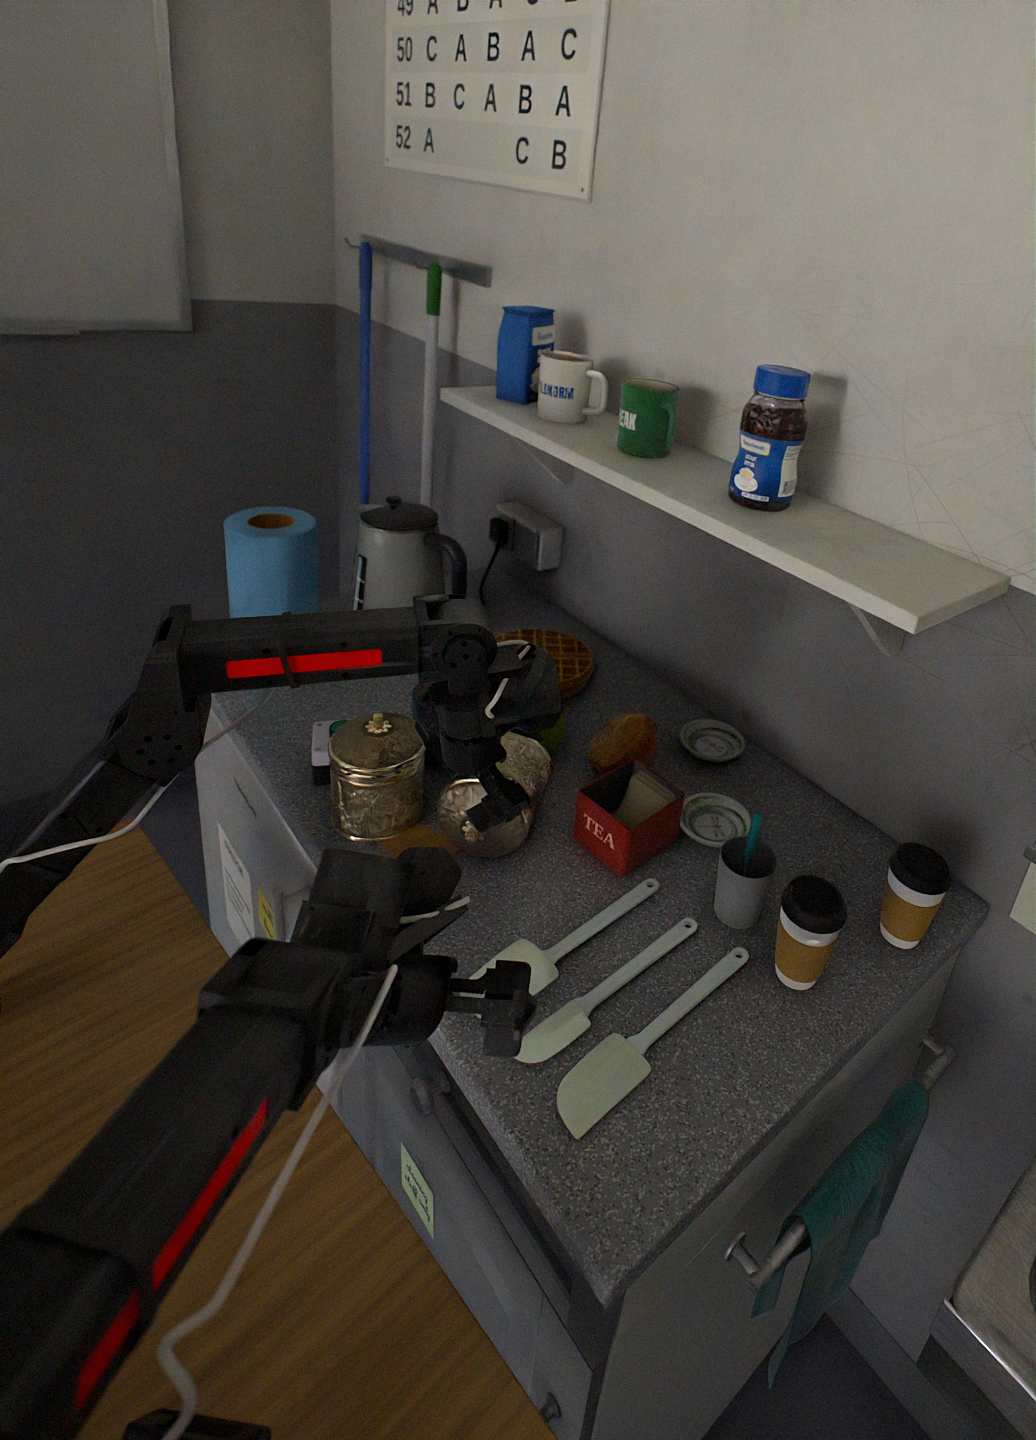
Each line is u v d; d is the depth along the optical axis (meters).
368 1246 0.631
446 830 0.926
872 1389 1.250
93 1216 0.306
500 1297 0.802
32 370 1.682
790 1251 0.705
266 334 1.961
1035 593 0.884
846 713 1.099
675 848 0.999
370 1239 0.636
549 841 0.980
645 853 0.959
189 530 2.007
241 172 1.804
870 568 0.861
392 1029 0.543
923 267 0.914
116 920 0.862
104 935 0.844
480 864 0.932
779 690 1.180
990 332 0.872
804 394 0.946
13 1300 0.275
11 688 1.871
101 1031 0.754
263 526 1.240
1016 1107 1.010
